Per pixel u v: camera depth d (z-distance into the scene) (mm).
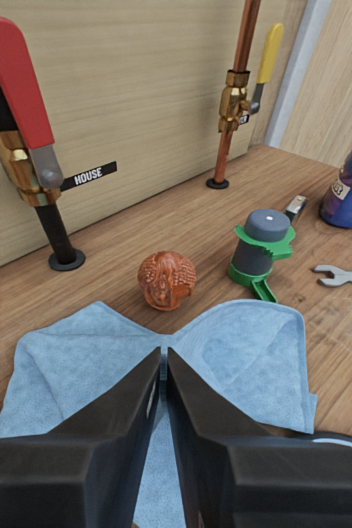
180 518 157
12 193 253
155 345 223
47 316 254
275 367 212
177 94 310
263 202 389
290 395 198
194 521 67
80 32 214
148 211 368
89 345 209
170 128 334
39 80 214
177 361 103
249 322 207
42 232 301
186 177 415
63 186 283
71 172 280
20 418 188
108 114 269
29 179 207
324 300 274
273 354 219
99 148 285
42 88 218
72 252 291
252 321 207
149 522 153
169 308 252
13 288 275
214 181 411
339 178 327
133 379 89
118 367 208
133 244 323
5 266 295
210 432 64
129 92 270
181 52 282
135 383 86
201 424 67
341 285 285
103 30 223
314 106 623
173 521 156
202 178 430
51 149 186
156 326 250
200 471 61
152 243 325
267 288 271
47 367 195
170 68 285
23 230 284
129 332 242
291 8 388
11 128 183
